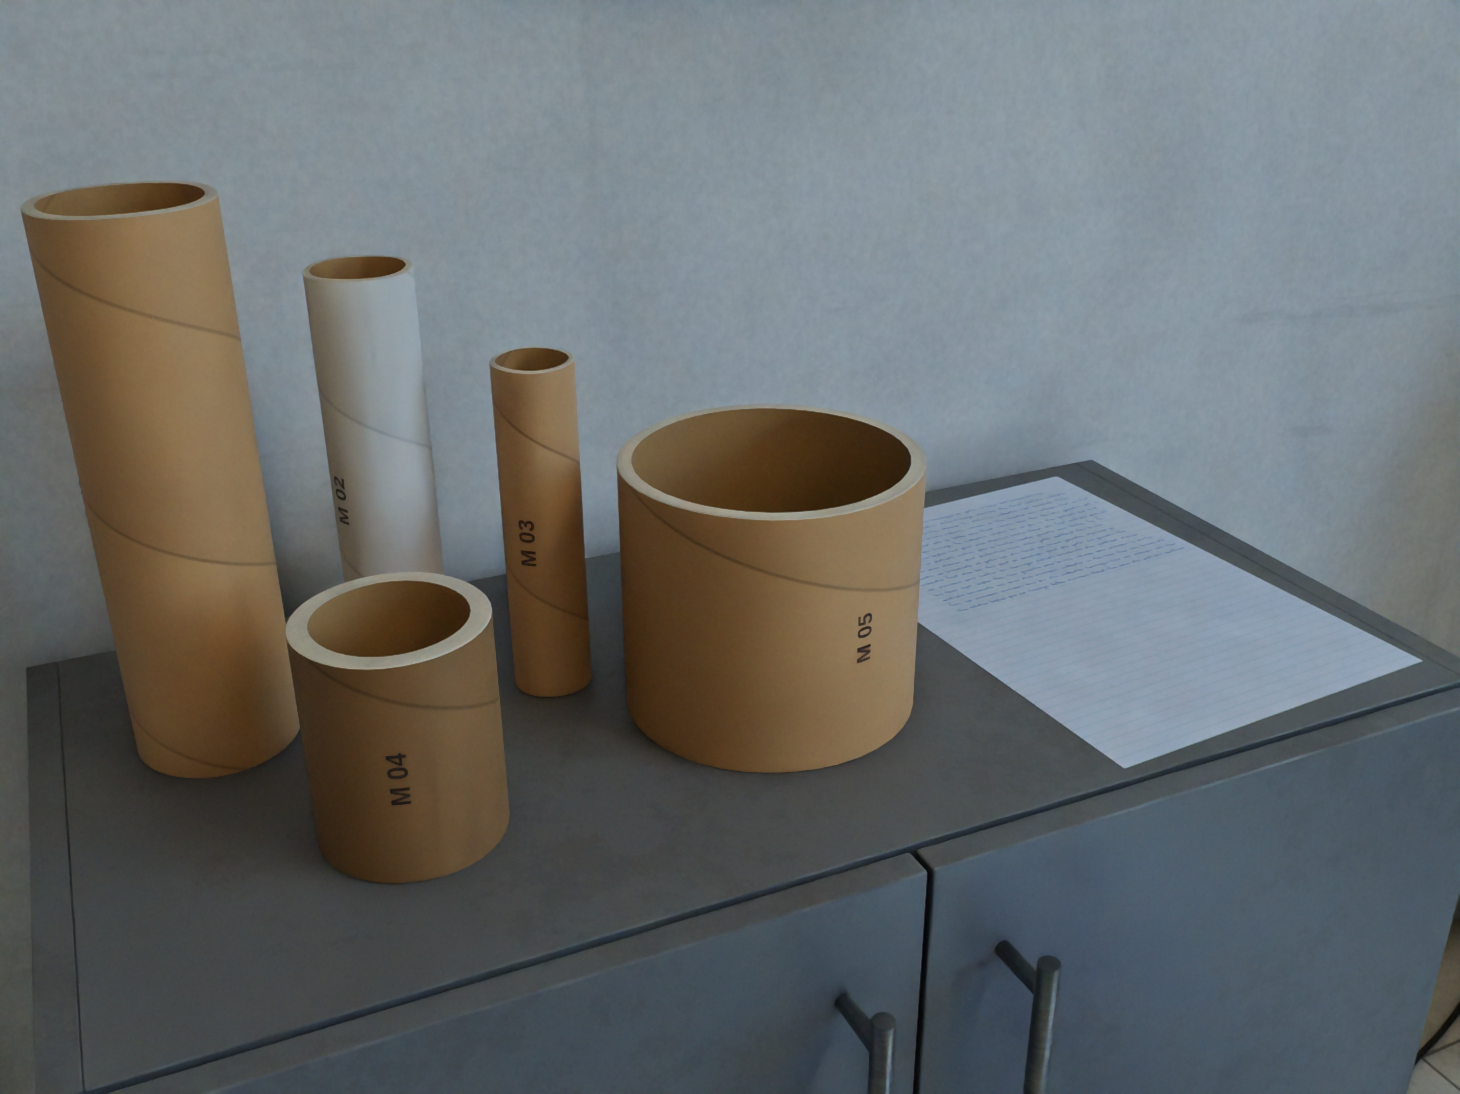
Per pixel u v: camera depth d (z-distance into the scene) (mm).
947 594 955
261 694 769
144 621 730
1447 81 1210
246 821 734
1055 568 989
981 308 1105
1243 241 1187
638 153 944
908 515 745
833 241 1029
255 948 647
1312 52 1140
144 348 669
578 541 812
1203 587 961
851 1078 732
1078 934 762
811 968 688
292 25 828
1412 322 1307
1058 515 1070
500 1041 626
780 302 1031
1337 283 1249
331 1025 610
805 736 760
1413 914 892
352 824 676
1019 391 1152
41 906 675
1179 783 760
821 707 754
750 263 1009
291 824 732
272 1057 590
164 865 702
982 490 1115
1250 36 1109
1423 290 1297
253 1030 601
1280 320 1239
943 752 785
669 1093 682
